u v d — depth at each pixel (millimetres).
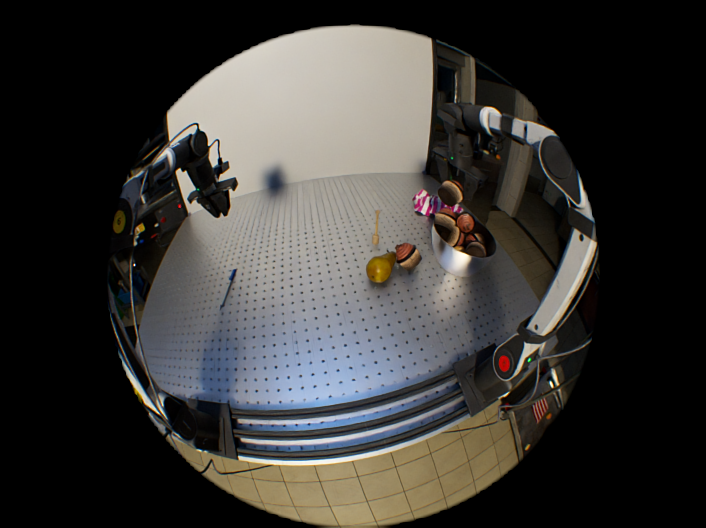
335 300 499
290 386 361
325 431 287
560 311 142
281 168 877
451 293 508
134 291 967
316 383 369
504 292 504
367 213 741
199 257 611
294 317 468
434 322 456
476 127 228
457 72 1004
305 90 603
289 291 516
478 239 524
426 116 786
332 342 429
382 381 372
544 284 1471
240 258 598
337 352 414
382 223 700
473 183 371
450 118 261
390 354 410
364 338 436
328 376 380
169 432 114
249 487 510
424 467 671
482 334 424
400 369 387
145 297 1354
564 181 93
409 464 700
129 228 110
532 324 194
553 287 154
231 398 324
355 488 608
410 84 635
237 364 380
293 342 427
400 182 939
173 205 863
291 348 417
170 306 464
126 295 966
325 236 655
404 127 832
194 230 737
